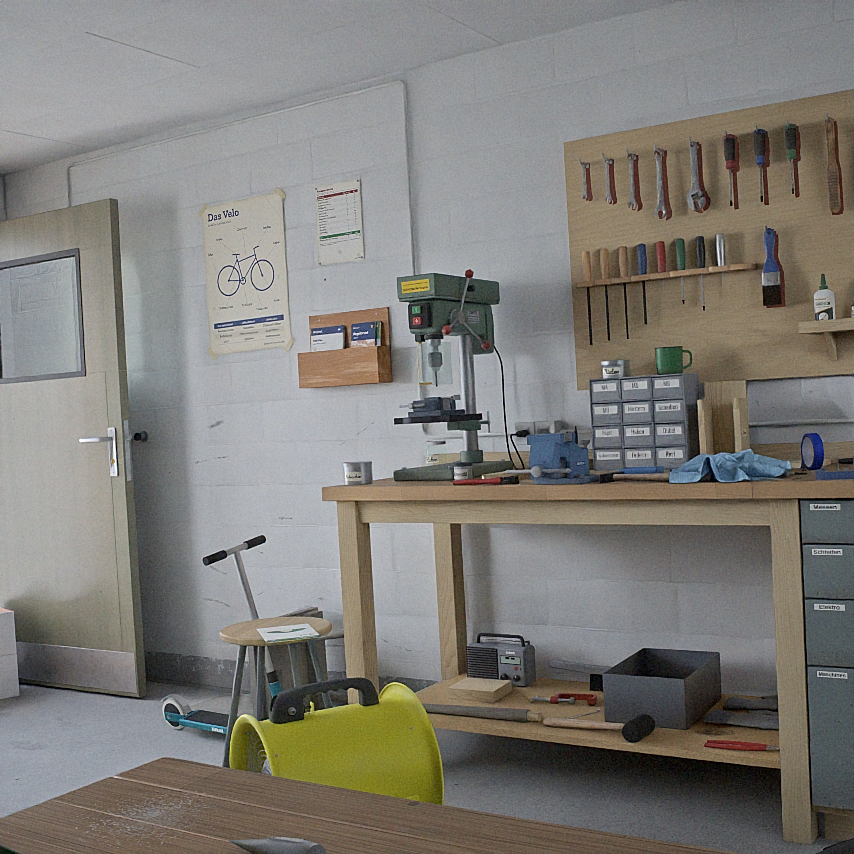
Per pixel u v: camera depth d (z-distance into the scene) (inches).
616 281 134.80
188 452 178.58
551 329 143.12
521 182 144.56
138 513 185.35
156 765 27.22
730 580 131.67
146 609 185.43
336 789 24.83
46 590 183.08
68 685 181.32
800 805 103.43
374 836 21.90
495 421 148.02
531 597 146.08
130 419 185.61
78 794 25.27
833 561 100.87
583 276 139.25
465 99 148.52
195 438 177.62
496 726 123.09
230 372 173.04
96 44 135.62
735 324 129.12
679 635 135.37
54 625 182.43
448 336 151.43
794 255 125.13
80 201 190.35
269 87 158.35
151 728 156.67
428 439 153.86
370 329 156.87
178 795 24.92
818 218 123.51
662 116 133.86
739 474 104.89
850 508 99.88
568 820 113.48
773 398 128.15
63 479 179.87
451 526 148.00
